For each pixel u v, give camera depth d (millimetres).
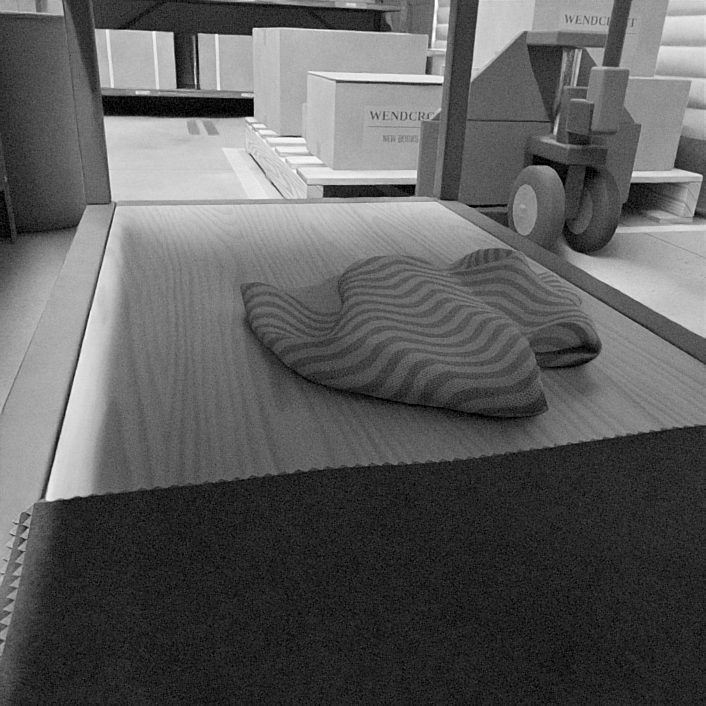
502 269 559
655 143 1756
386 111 1581
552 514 286
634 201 2046
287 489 288
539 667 212
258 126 2345
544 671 210
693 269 1417
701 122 1877
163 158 2415
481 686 208
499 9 1805
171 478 343
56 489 331
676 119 1744
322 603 237
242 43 3517
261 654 216
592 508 290
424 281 531
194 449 367
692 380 470
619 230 1701
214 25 3876
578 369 479
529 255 741
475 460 315
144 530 263
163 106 3966
